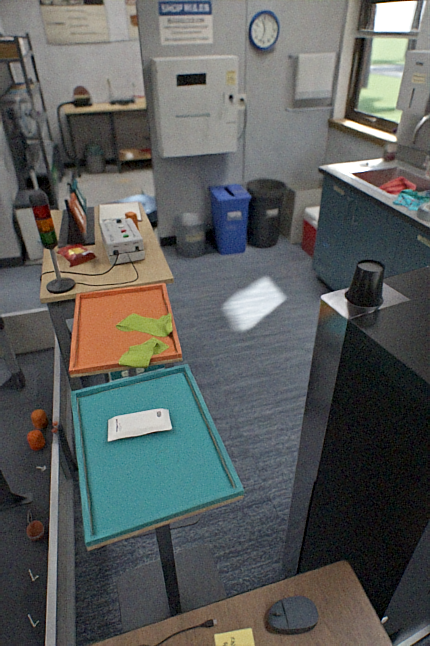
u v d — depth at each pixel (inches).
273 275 140.82
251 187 154.34
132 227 74.90
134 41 224.59
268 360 105.53
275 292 131.96
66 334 69.36
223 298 129.65
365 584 42.56
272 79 138.79
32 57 197.34
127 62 228.78
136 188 217.95
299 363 104.40
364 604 35.38
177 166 145.48
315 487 47.23
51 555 56.14
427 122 109.40
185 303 127.72
